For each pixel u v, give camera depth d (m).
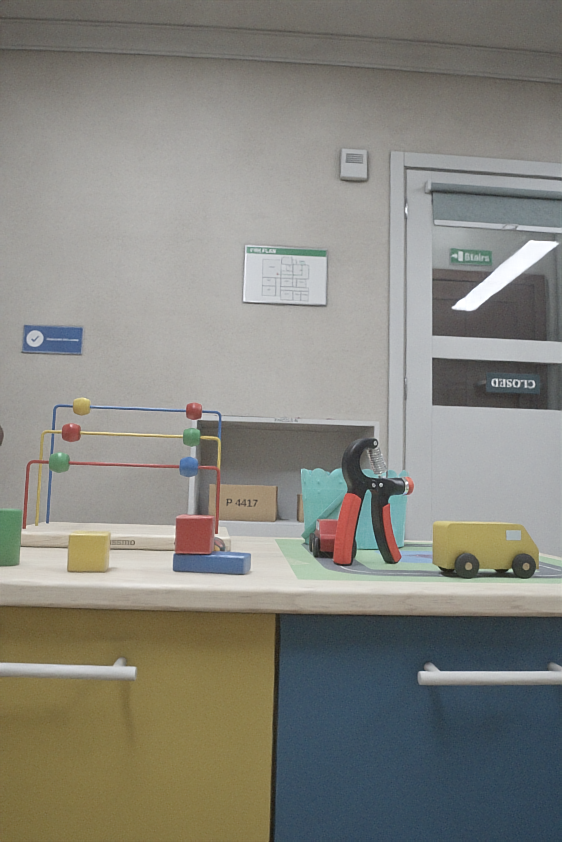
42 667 0.548
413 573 0.700
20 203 2.748
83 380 2.682
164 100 2.833
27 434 2.646
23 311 2.699
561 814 0.599
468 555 0.669
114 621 0.596
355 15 2.689
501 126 2.907
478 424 2.758
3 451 2.633
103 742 0.584
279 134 2.844
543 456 2.759
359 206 2.828
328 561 0.795
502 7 2.600
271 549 0.933
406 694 0.603
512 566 0.678
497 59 2.899
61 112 2.802
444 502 2.715
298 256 2.777
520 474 2.745
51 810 0.575
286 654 0.601
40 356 2.683
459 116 2.901
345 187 2.834
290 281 2.763
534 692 0.610
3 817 0.572
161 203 2.781
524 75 2.930
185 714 0.591
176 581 0.594
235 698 0.595
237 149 2.826
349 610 0.580
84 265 2.734
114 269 2.739
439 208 2.841
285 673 0.600
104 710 0.587
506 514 2.724
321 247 2.798
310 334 2.754
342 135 2.860
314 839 0.585
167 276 2.748
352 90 2.886
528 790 0.600
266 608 0.576
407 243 2.827
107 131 2.803
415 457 2.728
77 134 2.794
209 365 2.717
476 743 0.602
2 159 2.764
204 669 0.596
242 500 2.397
